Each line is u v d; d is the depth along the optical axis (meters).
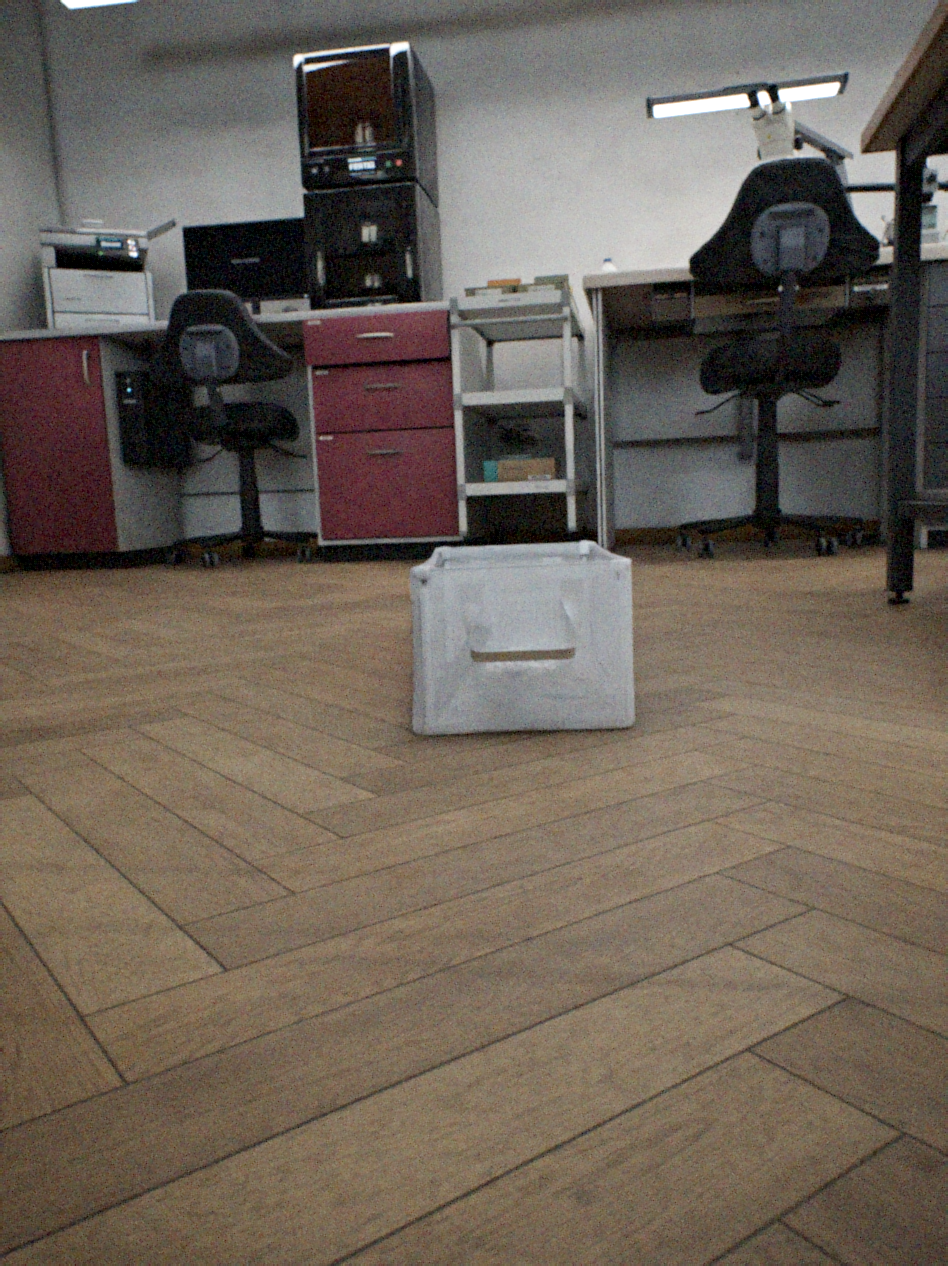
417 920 0.563
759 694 1.136
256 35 4.415
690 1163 0.353
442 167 4.364
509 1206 0.336
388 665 1.441
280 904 0.594
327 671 1.411
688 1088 0.397
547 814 0.740
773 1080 0.400
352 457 3.931
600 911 0.565
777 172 2.983
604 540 3.518
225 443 3.943
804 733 0.950
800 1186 0.340
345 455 3.934
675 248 4.255
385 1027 0.451
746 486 4.341
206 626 2.010
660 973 0.491
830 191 2.992
